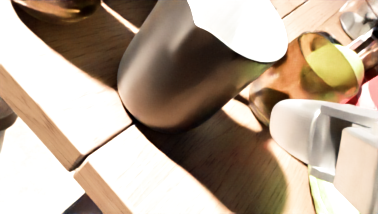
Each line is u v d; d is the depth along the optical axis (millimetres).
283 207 341
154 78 255
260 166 354
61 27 307
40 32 293
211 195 301
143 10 381
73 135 261
